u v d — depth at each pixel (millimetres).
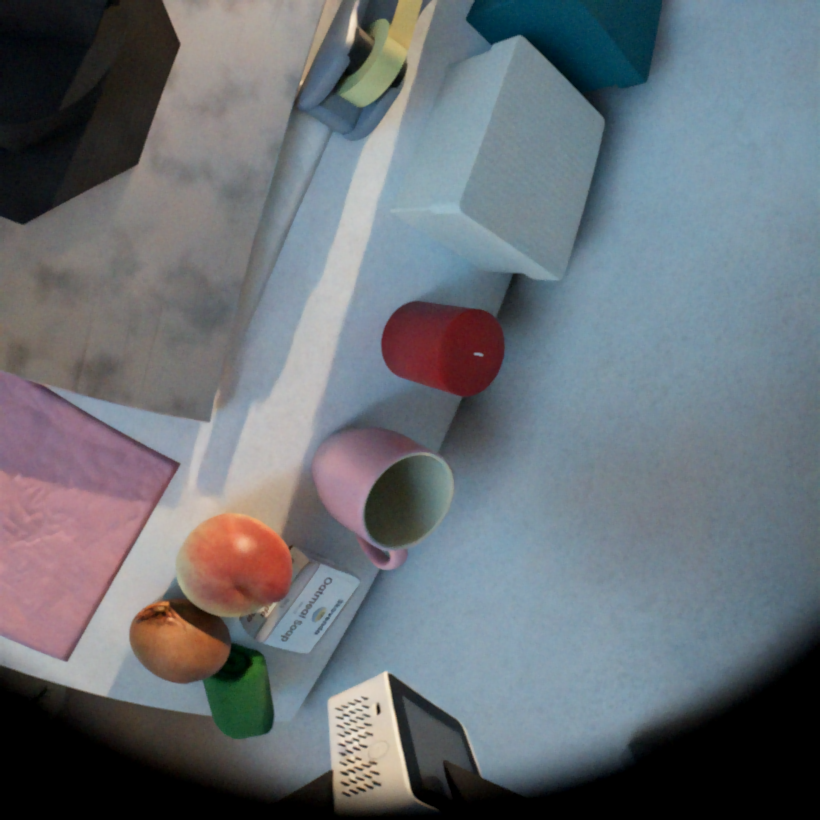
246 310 398
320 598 361
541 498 393
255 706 291
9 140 264
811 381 283
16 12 214
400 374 448
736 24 513
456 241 477
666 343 397
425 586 407
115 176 342
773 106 428
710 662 207
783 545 229
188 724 436
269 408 398
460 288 509
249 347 396
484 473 450
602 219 527
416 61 508
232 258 381
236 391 386
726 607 228
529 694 271
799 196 366
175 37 364
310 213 436
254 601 297
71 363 310
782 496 252
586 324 470
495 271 513
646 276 450
